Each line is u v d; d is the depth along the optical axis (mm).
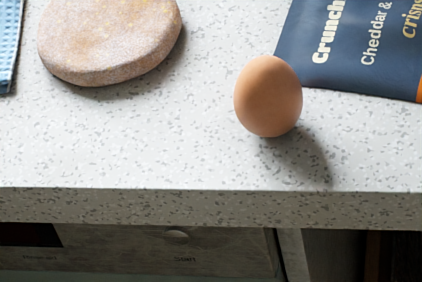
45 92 781
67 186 727
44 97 778
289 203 706
